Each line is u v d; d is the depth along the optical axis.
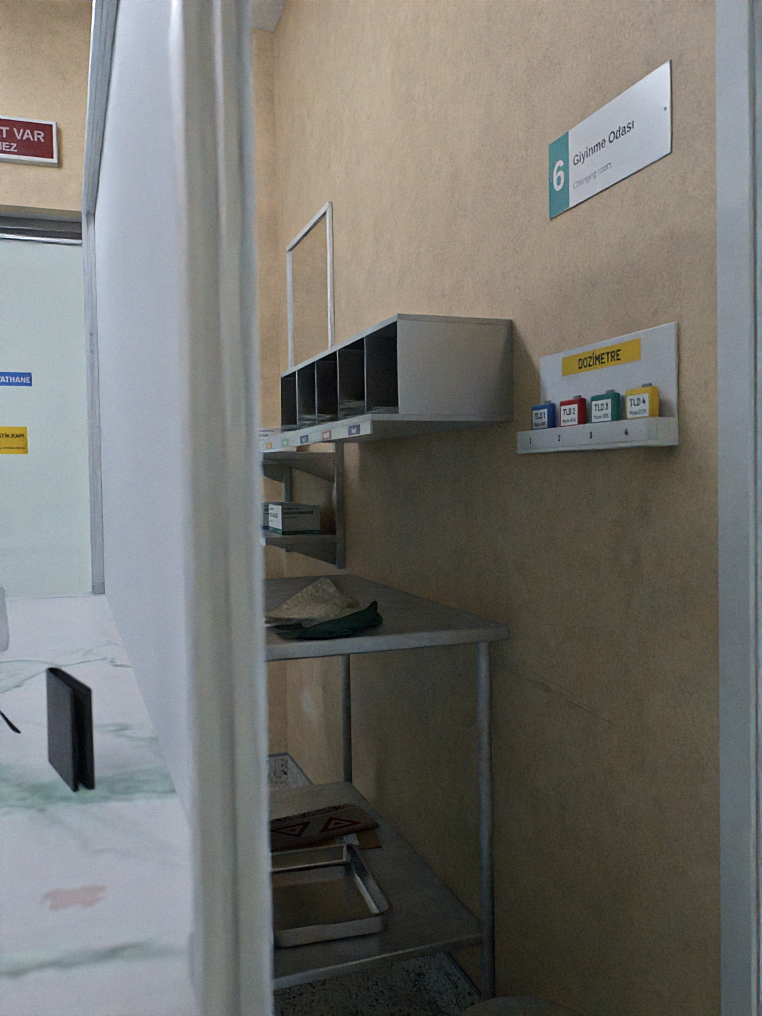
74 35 2.926
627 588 1.226
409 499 2.008
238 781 0.432
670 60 1.107
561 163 1.353
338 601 1.562
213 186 0.428
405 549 2.040
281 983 1.412
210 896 0.428
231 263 0.425
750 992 1.010
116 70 1.259
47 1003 0.464
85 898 0.580
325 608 1.533
